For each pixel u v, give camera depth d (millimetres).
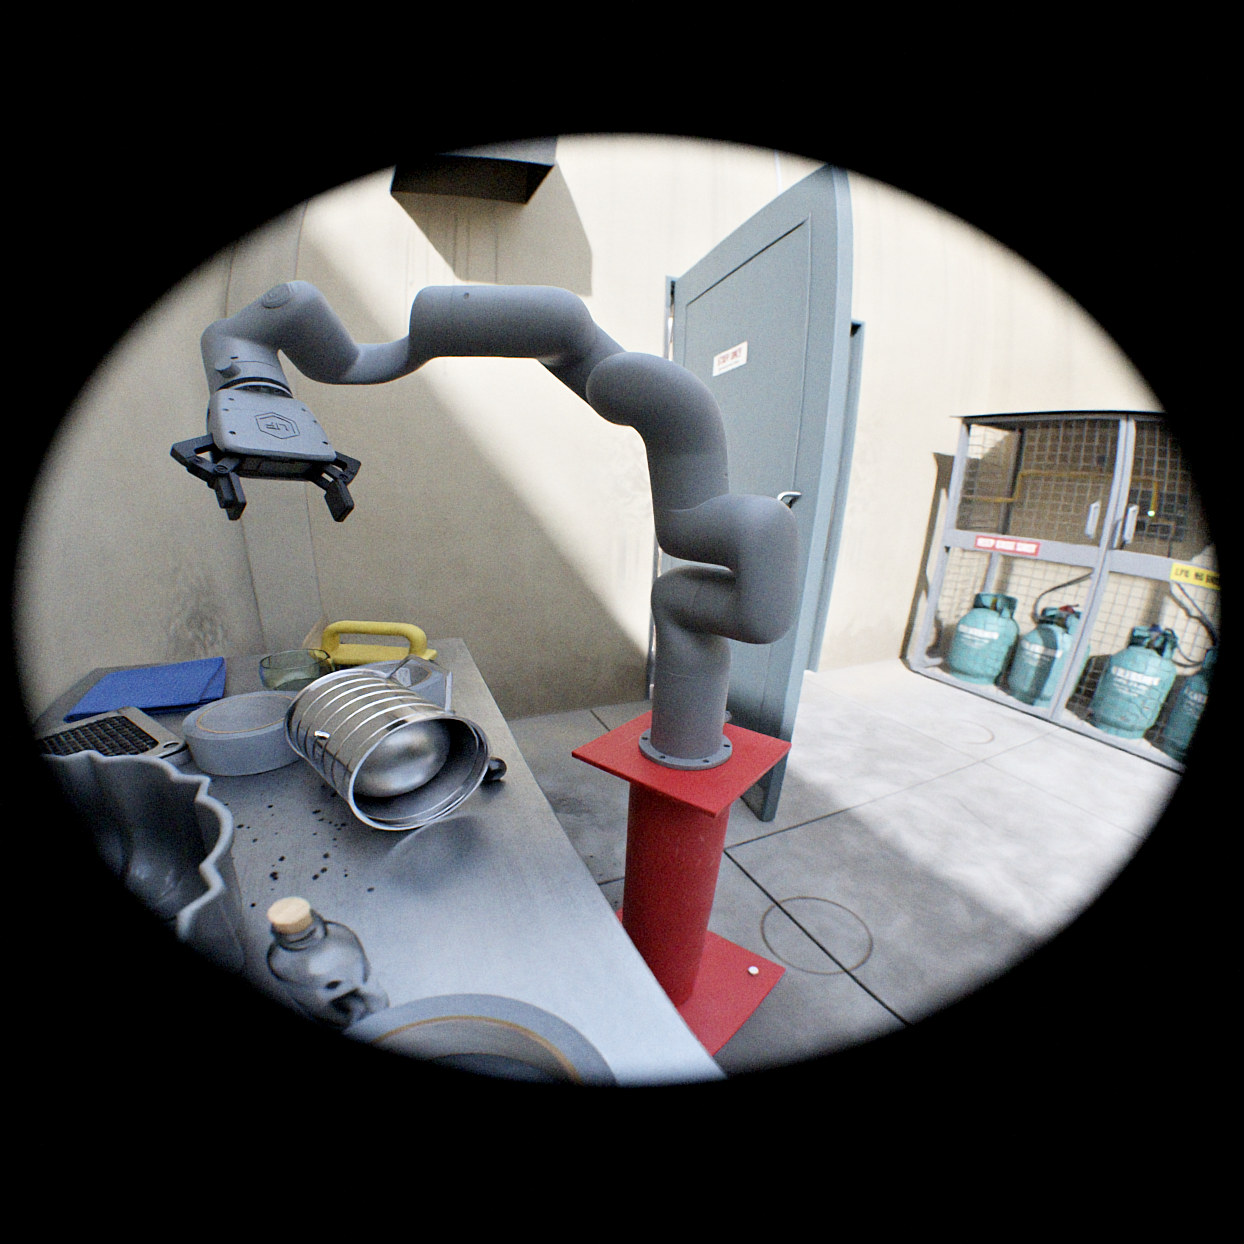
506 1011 175
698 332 1598
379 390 1515
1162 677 1731
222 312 1239
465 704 558
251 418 418
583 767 1736
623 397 465
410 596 1766
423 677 569
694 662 611
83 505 625
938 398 2412
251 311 439
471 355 498
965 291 2270
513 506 1800
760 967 934
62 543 568
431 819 355
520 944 252
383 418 1548
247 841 317
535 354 490
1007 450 2523
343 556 1640
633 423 493
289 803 365
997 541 2182
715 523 505
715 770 647
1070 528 2298
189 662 618
